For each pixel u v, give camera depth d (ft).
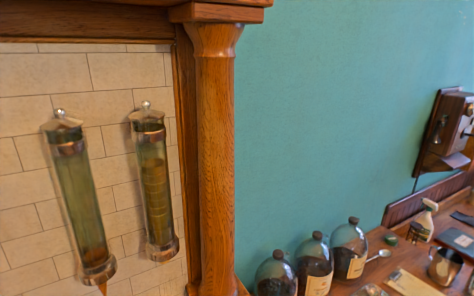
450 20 3.937
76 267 2.153
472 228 5.804
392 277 3.939
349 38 3.013
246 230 3.246
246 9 1.619
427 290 3.777
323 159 3.537
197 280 2.878
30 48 1.546
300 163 3.327
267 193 3.208
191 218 2.544
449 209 6.453
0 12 1.415
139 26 1.767
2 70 1.518
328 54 2.934
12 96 1.580
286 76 2.743
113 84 1.831
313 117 3.159
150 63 1.906
